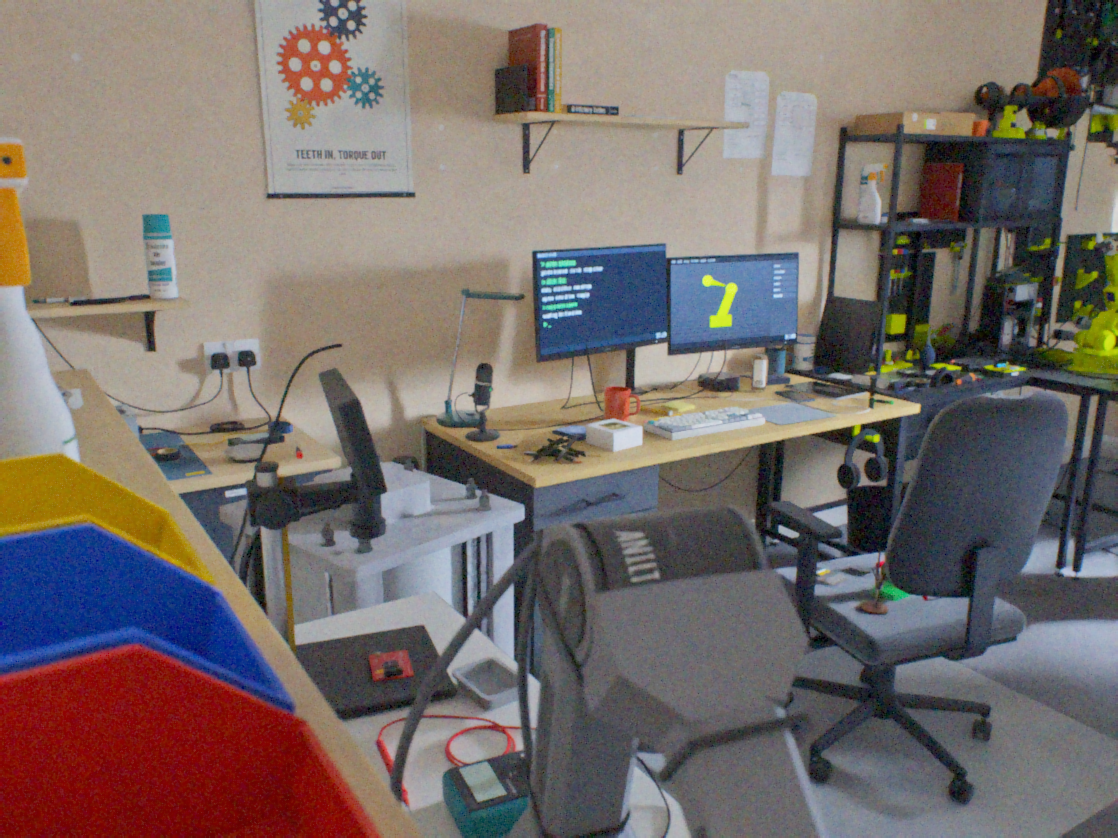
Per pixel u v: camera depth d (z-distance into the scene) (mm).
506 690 1074
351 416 938
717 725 335
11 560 352
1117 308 3610
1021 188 3809
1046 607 3319
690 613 361
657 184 3194
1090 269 4739
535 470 2381
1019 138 3730
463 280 2875
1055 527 4083
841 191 3624
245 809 299
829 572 2503
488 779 862
